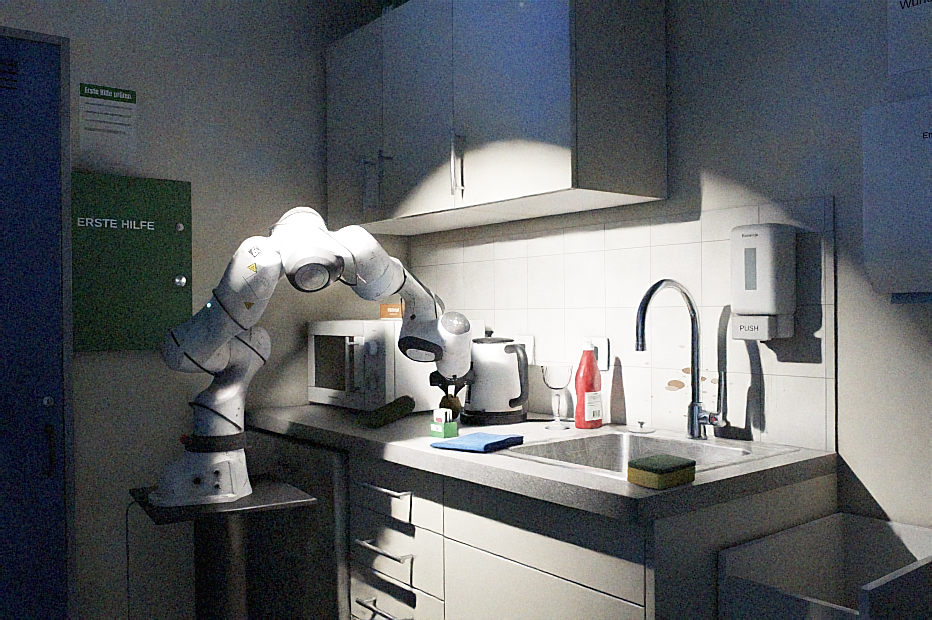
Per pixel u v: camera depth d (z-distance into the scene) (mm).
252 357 1852
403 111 2279
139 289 2147
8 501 1687
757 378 1781
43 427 1729
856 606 1599
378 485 1935
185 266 2223
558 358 2268
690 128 1920
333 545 2032
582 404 2007
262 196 2520
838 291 1642
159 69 2325
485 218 2332
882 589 1204
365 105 2439
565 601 1445
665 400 1979
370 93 2416
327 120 2625
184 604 2367
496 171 1966
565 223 2250
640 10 1911
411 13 2242
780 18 1734
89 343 2070
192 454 1790
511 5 1915
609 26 1844
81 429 2196
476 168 2026
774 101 1748
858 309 1610
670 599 1311
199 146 2397
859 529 1594
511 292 2420
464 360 2005
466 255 2589
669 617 1310
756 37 1779
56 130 1745
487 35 1986
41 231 1727
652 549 1290
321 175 2646
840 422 1642
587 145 1798
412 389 2282
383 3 2612
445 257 2677
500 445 1712
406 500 1841
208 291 2414
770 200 1759
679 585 1326
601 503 1322
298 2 2595
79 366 2193
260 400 2515
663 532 1300
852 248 1618
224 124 2444
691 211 1921
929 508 1508
